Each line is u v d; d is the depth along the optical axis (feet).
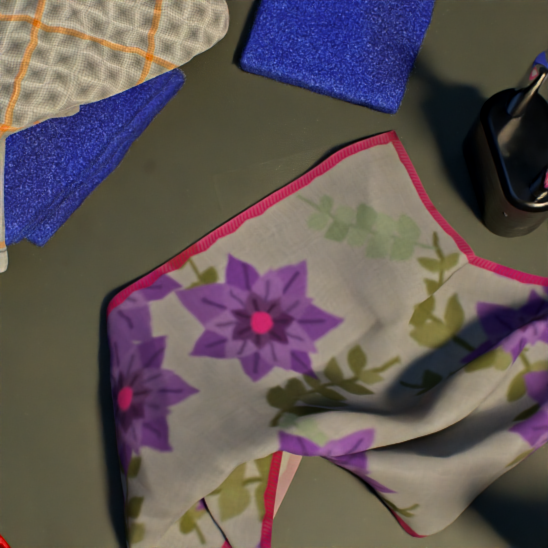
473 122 1.324
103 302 1.343
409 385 1.310
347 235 1.348
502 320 1.327
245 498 1.266
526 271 1.358
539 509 1.288
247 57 1.390
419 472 1.176
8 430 1.304
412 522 1.250
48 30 1.198
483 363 1.226
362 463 1.173
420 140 1.398
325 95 1.405
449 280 1.348
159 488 1.167
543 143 1.256
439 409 1.198
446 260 1.316
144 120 1.314
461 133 1.401
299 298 1.341
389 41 1.397
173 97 1.409
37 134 1.266
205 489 1.144
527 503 1.290
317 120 1.404
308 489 1.291
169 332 1.285
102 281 1.350
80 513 1.282
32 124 1.246
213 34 1.290
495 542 1.279
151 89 1.282
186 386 1.223
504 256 1.362
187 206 1.374
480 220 1.373
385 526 1.282
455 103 1.411
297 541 1.277
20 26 1.191
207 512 1.275
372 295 1.313
